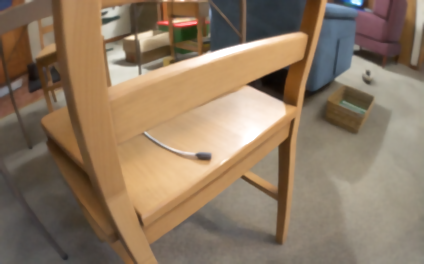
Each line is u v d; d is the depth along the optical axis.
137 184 0.296
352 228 0.691
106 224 0.285
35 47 2.453
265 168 0.983
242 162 0.397
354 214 0.741
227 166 0.343
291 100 0.470
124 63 2.248
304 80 0.445
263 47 0.296
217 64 0.248
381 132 1.175
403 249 0.560
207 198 0.360
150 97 0.205
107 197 0.211
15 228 0.651
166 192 0.286
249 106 0.463
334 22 1.138
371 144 1.086
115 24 3.187
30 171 0.941
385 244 0.602
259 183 0.651
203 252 0.670
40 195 0.821
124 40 2.155
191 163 0.330
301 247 0.662
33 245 0.611
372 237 0.641
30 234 0.647
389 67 2.351
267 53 0.309
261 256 0.650
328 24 1.084
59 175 0.935
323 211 0.774
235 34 1.436
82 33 0.122
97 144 0.174
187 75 0.224
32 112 1.475
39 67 1.095
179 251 0.672
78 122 0.153
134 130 0.209
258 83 1.530
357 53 2.734
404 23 2.312
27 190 0.834
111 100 0.176
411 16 2.165
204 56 0.244
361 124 1.133
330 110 1.233
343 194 0.830
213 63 0.242
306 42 0.388
